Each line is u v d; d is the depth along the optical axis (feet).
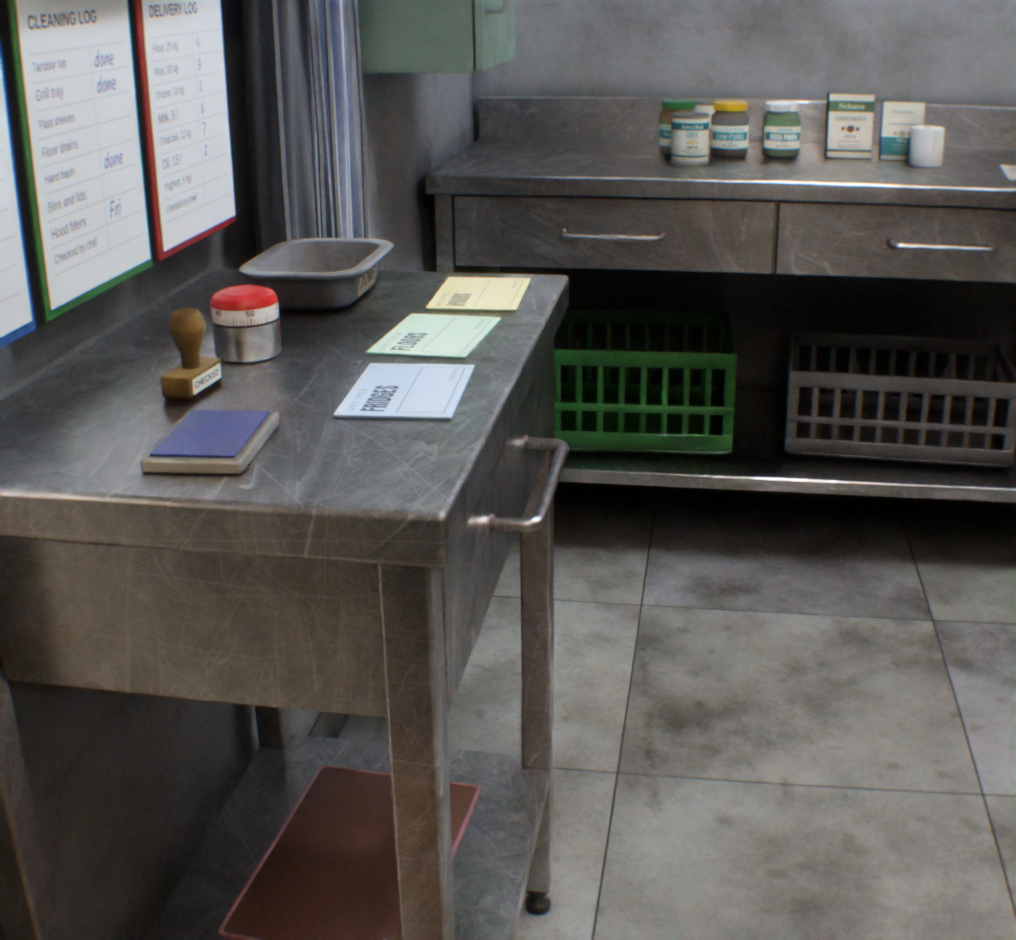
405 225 8.187
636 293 10.561
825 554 9.251
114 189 3.918
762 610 8.463
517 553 9.378
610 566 9.145
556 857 6.108
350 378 3.617
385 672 2.926
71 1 3.560
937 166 8.620
